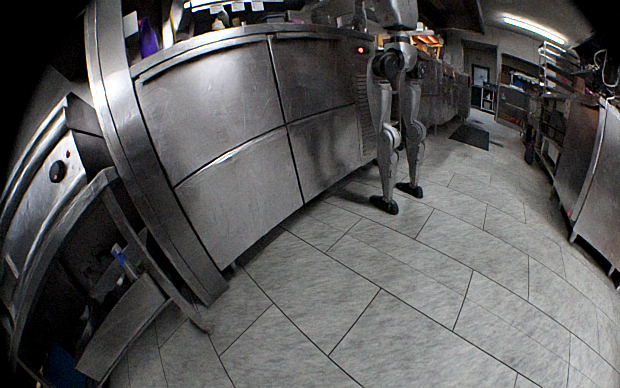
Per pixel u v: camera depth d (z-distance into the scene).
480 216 0.876
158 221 0.486
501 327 0.493
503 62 3.784
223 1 0.377
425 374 0.478
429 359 0.504
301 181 0.859
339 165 1.003
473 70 5.264
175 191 0.469
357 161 1.103
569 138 0.453
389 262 0.777
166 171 0.420
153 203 0.450
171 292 0.493
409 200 1.048
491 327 0.506
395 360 0.527
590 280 0.394
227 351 0.618
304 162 0.827
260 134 0.656
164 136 0.368
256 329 0.668
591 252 0.477
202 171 0.498
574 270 0.483
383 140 0.763
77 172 0.158
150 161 0.391
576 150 0.390
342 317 0.654
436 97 1.553
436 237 0.826
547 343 0.377
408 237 0.854
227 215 0.653
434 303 0.621
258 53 0.445
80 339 0.235
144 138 0.342
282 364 0.572
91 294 0.483
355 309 0.666
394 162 0.821
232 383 0.538
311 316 0.675
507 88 2.471
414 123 0.810
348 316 0.653
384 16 0.411
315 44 0.563
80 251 0.461
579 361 0.248
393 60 0.516
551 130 1.520
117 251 0.366
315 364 0.560
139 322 0.455
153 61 0.214
